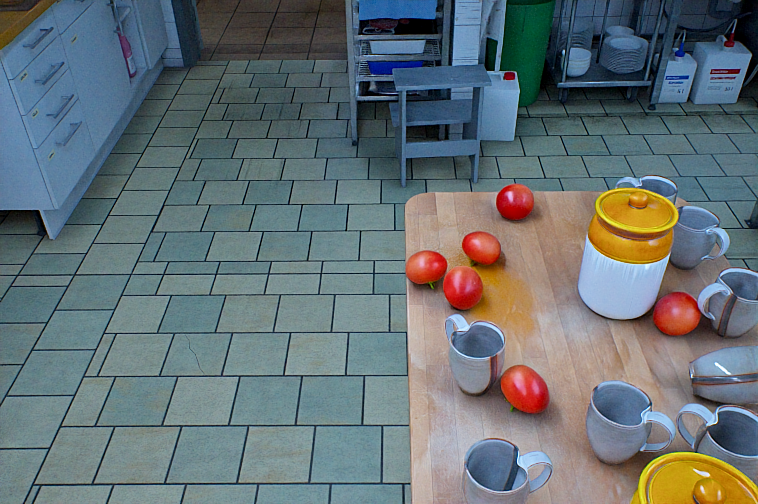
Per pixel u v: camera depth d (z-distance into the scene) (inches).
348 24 126.70
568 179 129.83
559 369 47.03
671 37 141.51
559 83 148.65
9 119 104.64
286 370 93.55
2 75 100.55
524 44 144.29
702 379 43.40
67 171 117.10
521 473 37.88
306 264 111.35
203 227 119.84
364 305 103.45
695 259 53.53
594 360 47.63
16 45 101.98
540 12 140.74
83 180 128.92
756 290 48.54
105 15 133.11
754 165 132.40
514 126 139.79
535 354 48.15
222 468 81.69
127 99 143.42
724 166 132.34
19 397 90.83
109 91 134.49
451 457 41.68
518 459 36.72
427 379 46.52
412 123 127.86
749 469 37.03
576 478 40.44
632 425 41.50
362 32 132.83
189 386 91.67
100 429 86.50
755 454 39.19
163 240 117.19
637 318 50.80
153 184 131.01
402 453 82.84
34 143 107.02
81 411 88.78
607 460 40.47
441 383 46.23
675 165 132.98
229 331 99.63
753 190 125.73
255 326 100.34
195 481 80.40
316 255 113.15
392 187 128.81
